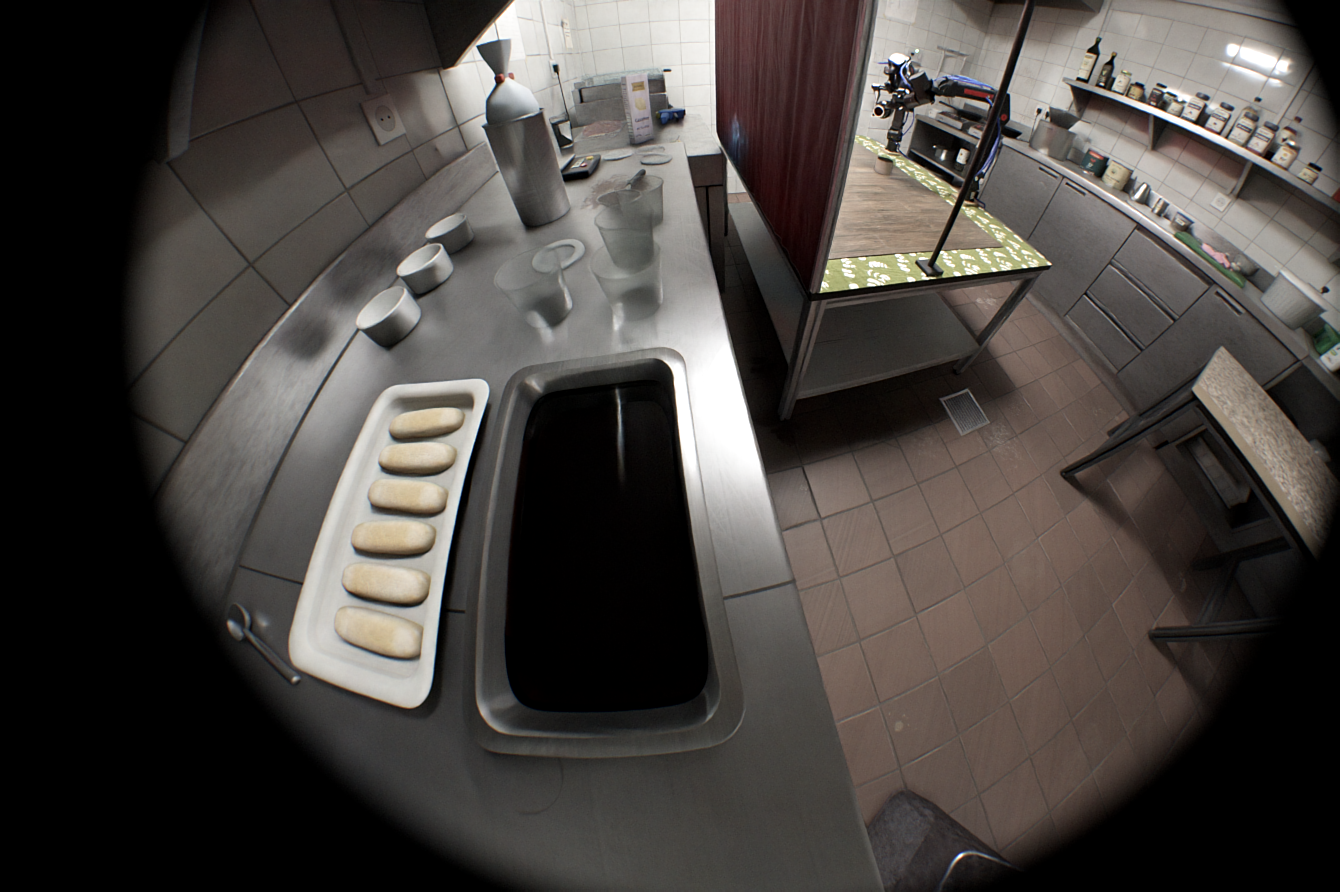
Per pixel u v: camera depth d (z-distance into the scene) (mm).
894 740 433
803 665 133
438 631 116
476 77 605
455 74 517
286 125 170
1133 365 1045
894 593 743
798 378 963
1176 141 849
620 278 388
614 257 421
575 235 465
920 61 1981
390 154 368
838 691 553
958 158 2183
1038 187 1487
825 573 804
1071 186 1286
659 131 1138
